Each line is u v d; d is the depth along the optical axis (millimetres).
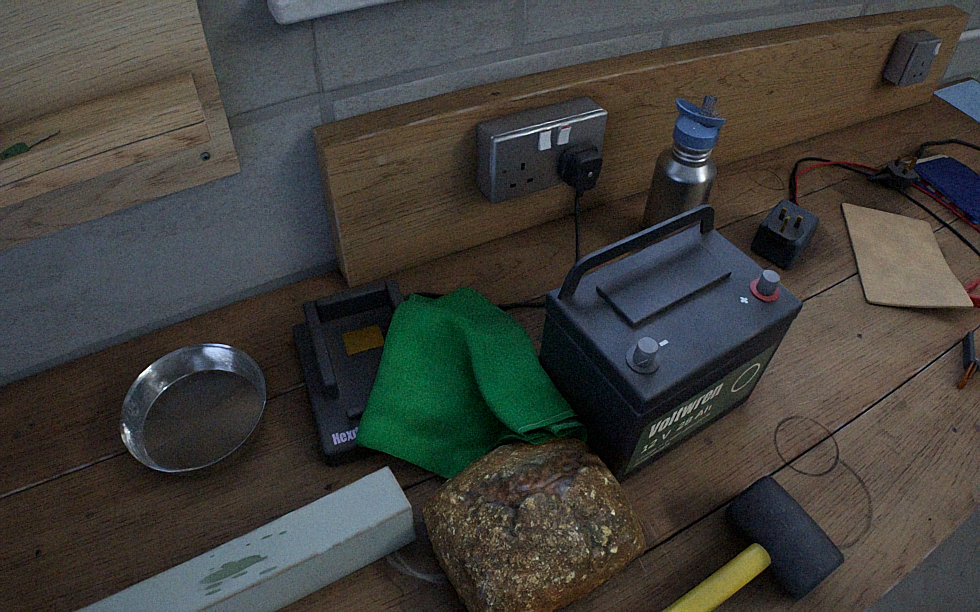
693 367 471
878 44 902
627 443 501
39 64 436
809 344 686
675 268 537
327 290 738
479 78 679
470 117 649
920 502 546
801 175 917
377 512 479
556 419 526
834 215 851
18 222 512
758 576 506
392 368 588
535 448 514
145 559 510
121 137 420
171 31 474
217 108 541
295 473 575
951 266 783
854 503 550
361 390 605
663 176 706
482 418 597
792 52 817
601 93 710
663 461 587
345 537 464
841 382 649
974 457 577
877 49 910
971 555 1354
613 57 733
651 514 550
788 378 654
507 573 447
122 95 479
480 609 451
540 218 812
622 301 510
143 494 553
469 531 468
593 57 731
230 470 575
